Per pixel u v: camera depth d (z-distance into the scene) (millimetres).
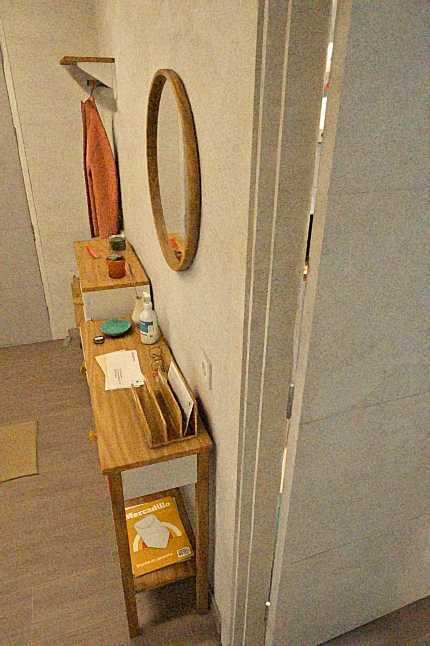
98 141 2351
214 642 1535
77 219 2969
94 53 2591
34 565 1767
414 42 697
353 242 825
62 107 2658
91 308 1872
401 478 1247
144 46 1436
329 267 831
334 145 725
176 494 1812
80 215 2964
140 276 1936
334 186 759
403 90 726
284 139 729
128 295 1900
